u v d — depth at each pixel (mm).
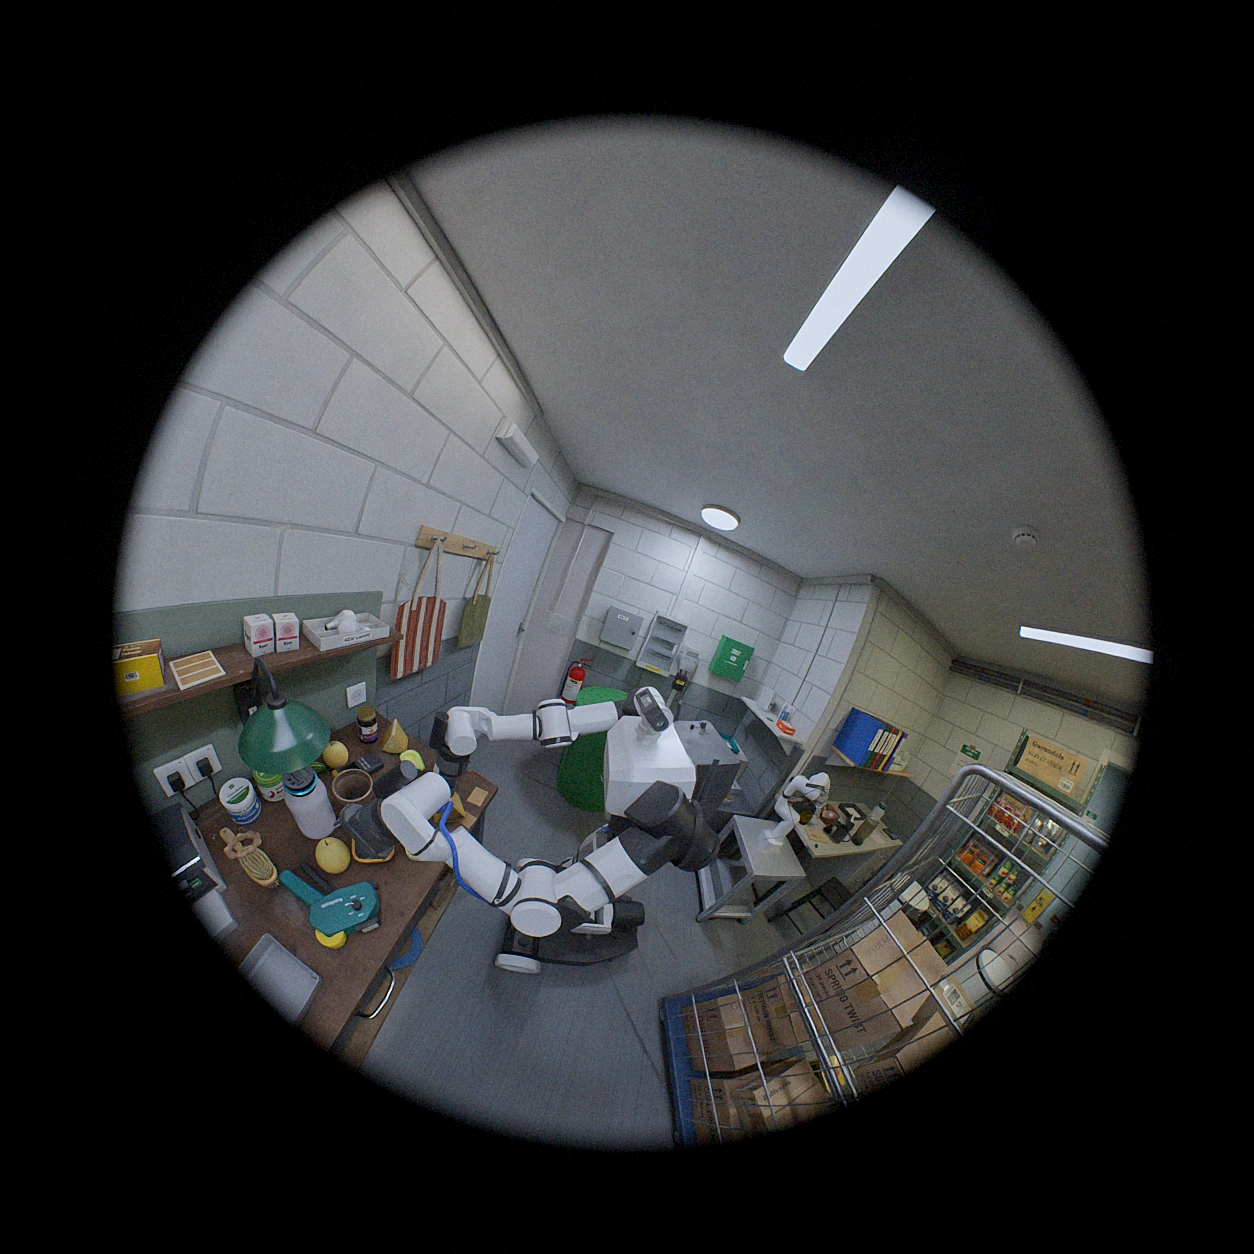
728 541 2040
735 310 294
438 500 736
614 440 1157
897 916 240
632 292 310
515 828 1288
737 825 1224
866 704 1374
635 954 706
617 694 2065
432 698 1118
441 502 755
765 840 1056
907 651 1309
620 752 528
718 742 586
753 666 2242
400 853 338
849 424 462
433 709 1146
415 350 302
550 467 1437
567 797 1697
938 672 1333
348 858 224
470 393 581
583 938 666
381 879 252
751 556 2054
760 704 1935
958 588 706
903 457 427
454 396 532
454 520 874
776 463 845
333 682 480
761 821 1288
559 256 204
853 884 1030
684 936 849
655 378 635
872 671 1336
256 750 116
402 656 759
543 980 467
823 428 540
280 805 189
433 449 591
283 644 259
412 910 235
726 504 1442
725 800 1581
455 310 295
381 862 286
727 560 2103
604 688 2063
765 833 1093
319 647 348
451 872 698
